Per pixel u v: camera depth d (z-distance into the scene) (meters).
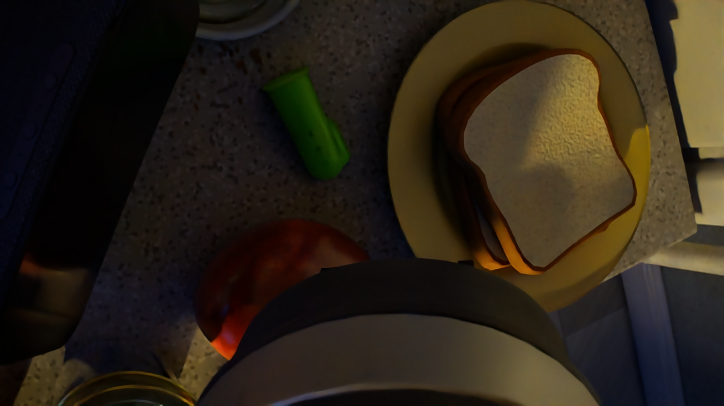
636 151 0.465
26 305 0.216
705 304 1.447
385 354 0.098
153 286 0.364
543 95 0.415
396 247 0.417
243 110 0.380
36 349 0.239
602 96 0.455
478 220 0.412
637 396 1.695
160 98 0.283
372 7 0.407
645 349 1.654
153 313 0.364
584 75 0.421
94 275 0.280
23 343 0.224
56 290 0.241
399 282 0.147
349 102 0.403
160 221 0.364
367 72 0.407
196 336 0.373
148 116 0.276
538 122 0.416
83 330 0.350
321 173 0.381
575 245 0.421
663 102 0.497
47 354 0.342
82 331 0.349
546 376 0.103
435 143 0.414
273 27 0.385
